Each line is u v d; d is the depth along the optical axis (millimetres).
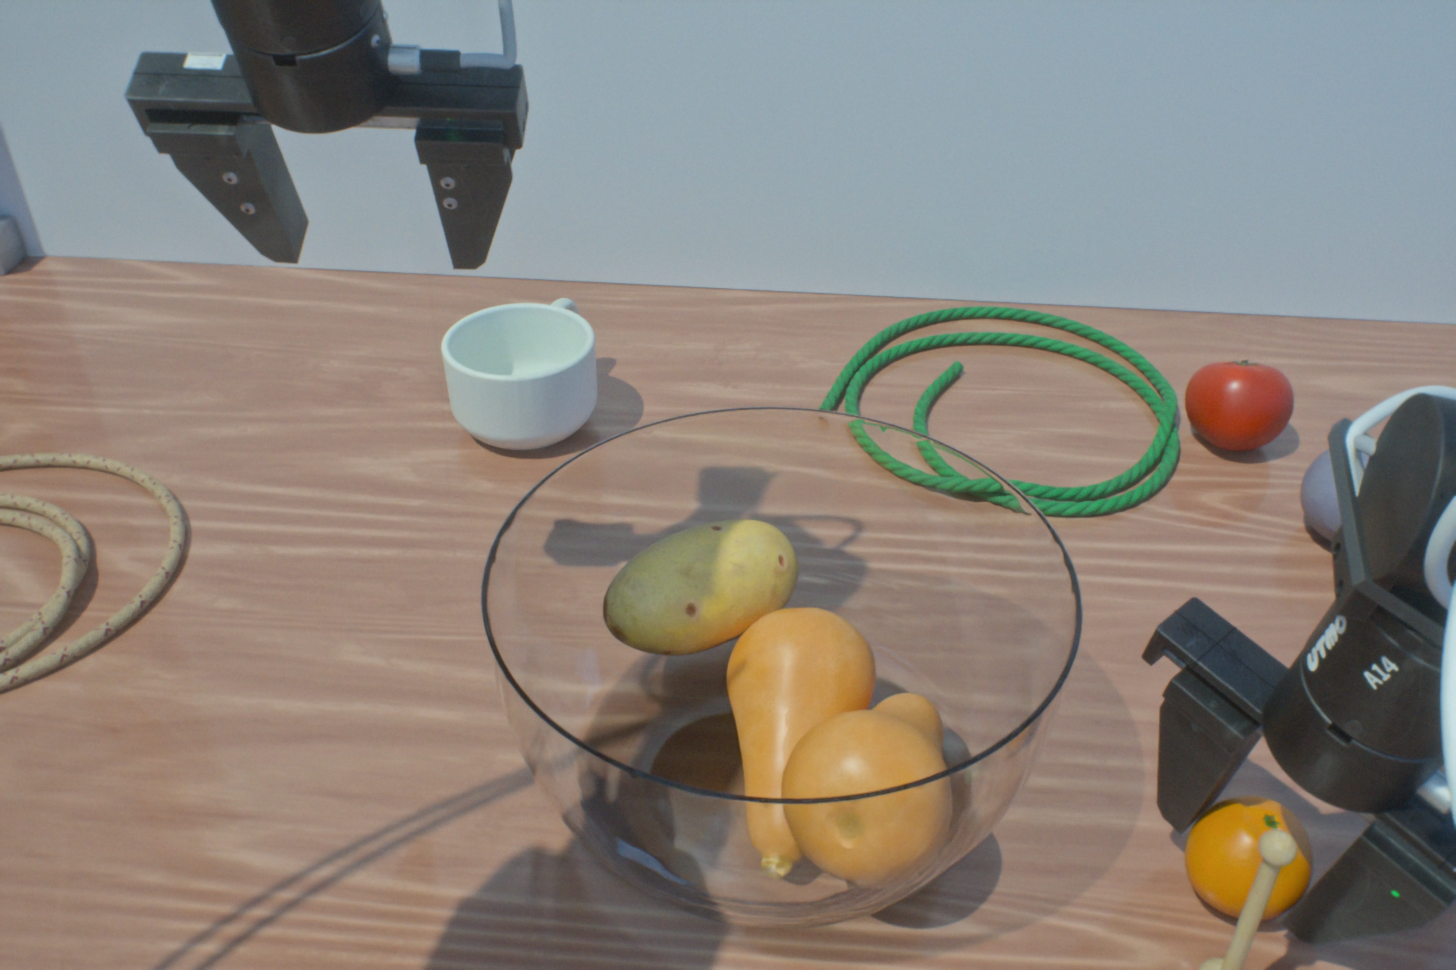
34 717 624
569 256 984
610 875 551
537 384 766
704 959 519
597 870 553
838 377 868
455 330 808
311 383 874
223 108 486
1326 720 428
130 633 672
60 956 518
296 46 439
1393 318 951
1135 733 619
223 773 596
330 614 685
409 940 525
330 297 974
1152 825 574
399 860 557
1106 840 568
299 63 446
